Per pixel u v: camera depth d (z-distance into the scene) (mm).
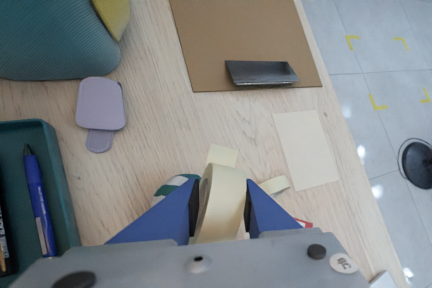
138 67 331
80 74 291
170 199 111
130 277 52
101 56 287
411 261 1521
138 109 318
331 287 60
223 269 59
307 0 1726
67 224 247
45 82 284
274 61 423
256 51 414
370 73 1808
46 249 238
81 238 263
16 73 262
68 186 269
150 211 98
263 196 131
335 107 459
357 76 1742
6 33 222
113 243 77
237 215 130
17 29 222
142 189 297
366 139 1624
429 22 2349
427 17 2357
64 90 290
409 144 1765
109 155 292
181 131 333
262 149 376
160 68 343
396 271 422
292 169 387
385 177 1608
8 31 221
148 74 334
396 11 2160
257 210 115
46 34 235
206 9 394
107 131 295
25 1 205
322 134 430
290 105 418
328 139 433
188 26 373
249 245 70
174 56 355
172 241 79
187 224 112
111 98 291
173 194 116
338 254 73
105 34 281
